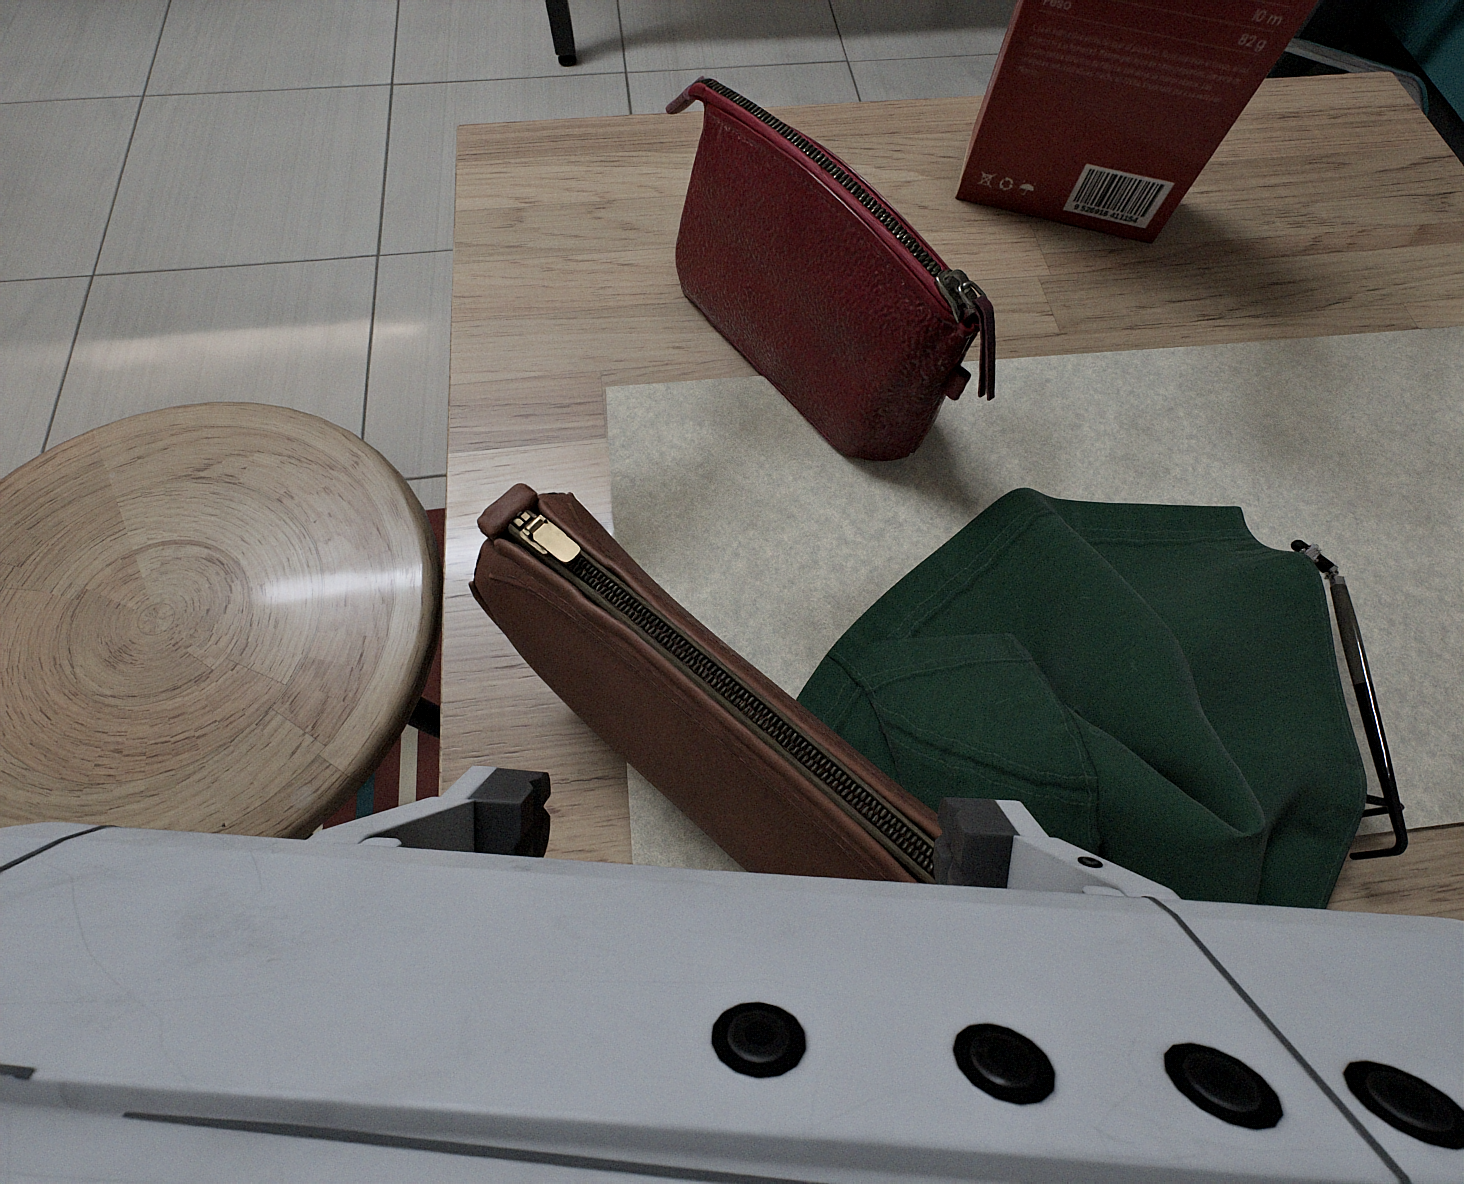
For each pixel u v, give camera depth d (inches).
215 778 14.91
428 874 3.26
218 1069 2.18
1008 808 5.13
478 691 11.86
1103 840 10.00
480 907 3.04
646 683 7.78
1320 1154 2.10
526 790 5.01
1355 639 11.33
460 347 14.63
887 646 12.04
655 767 9.00
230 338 44.06
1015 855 4.70
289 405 42.28
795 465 13.65
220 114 51.95
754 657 12.14
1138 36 13.04
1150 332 15.44
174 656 15.89
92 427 41.22
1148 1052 2.45
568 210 16.27
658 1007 2.53
